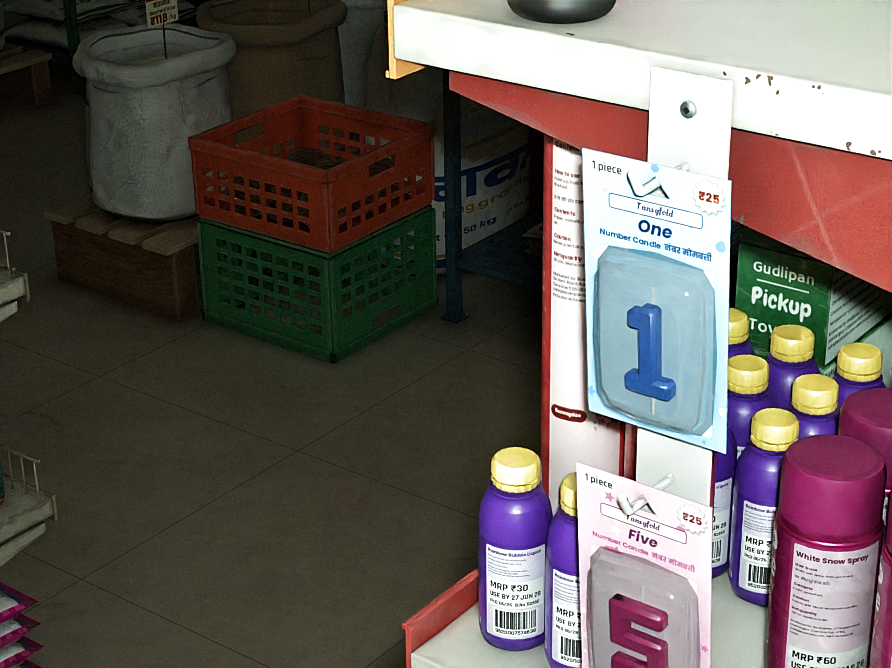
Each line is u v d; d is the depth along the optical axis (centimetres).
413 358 409.4
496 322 426.8
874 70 71.0
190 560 332.2
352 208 410.2
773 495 96.9
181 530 341.9
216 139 416.3
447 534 339.3
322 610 316.5
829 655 87.2
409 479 358.6
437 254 446.3
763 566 98.9
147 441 374.7
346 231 398.6
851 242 72.8
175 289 425.7
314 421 381.9
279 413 385.5
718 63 72.2
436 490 354.4
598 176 74.1
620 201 73.9
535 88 79.9
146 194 426.4
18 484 252.6
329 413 385.1
